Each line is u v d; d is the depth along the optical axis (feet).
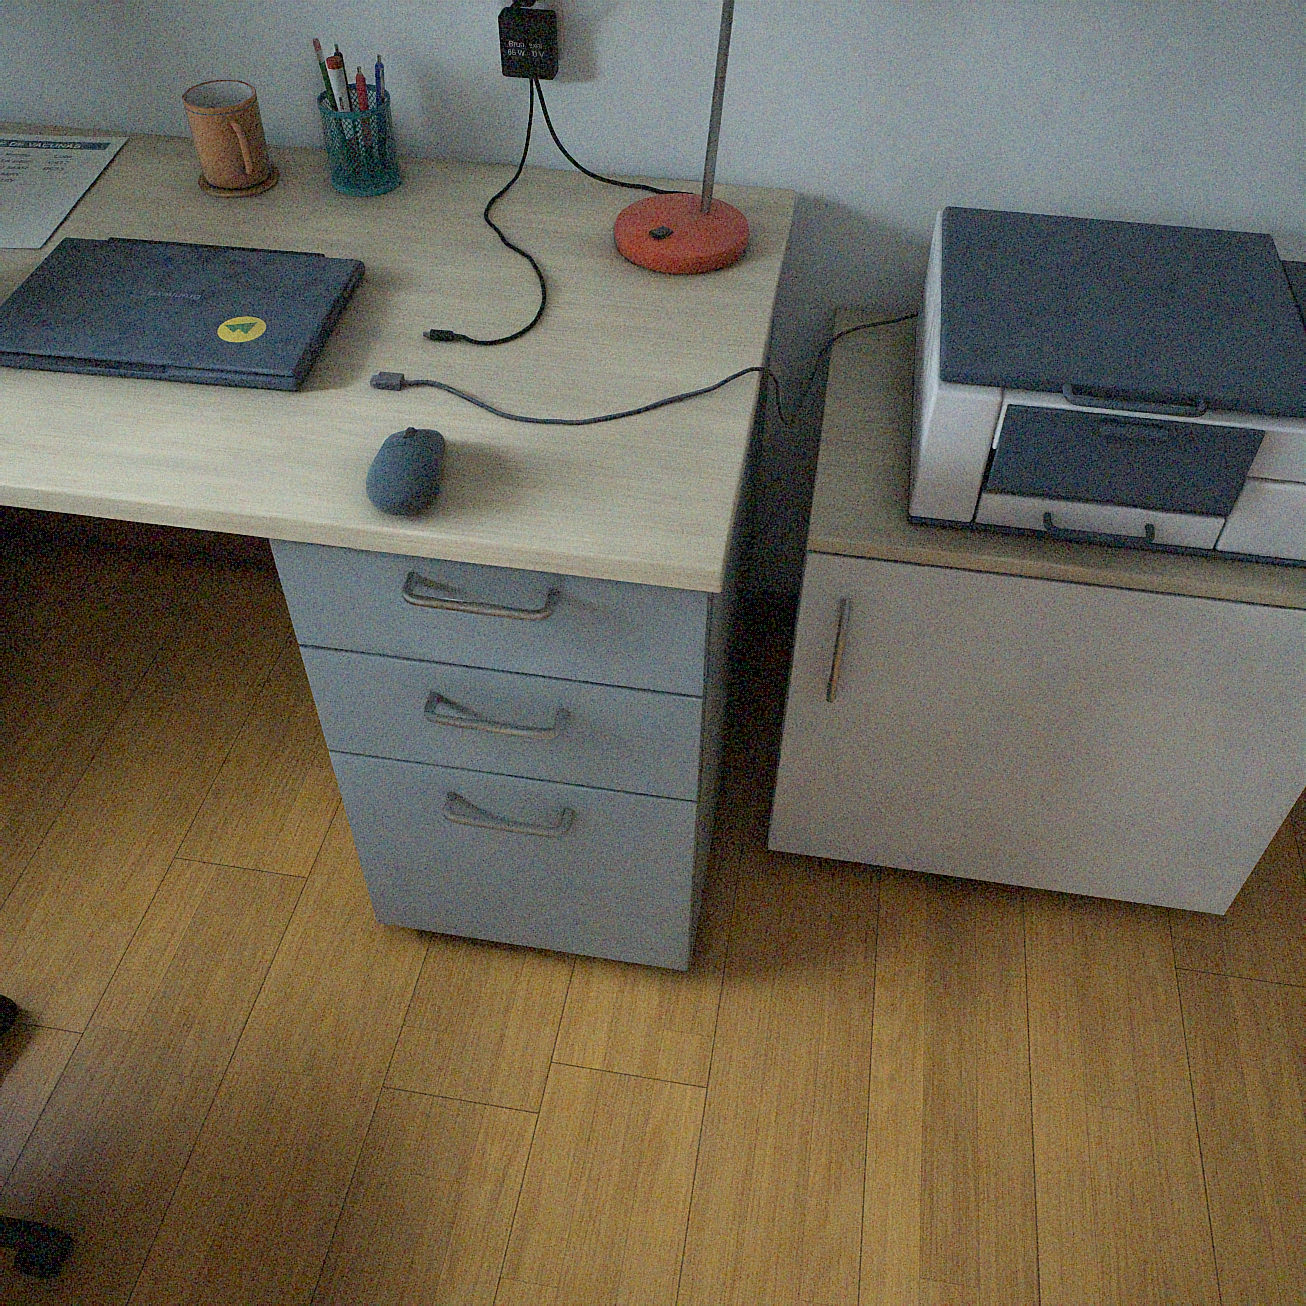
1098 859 5.174
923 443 3.992
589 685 3.902
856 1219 4.564
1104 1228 4.551
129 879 5.540
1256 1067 4.984
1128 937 5.387
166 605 6.740
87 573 6.908
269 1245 4.481
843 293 5.207
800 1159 4.713
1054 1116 4.838
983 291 4.117
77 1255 4.452
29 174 4.876
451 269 4.411
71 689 6.314
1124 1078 4.947
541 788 4.333
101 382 3.913
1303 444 3.758
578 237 4.578
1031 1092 4.903
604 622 3.685
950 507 4.146
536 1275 4.421
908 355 4.947
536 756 4.206
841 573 4.282
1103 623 4.247
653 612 3.621
